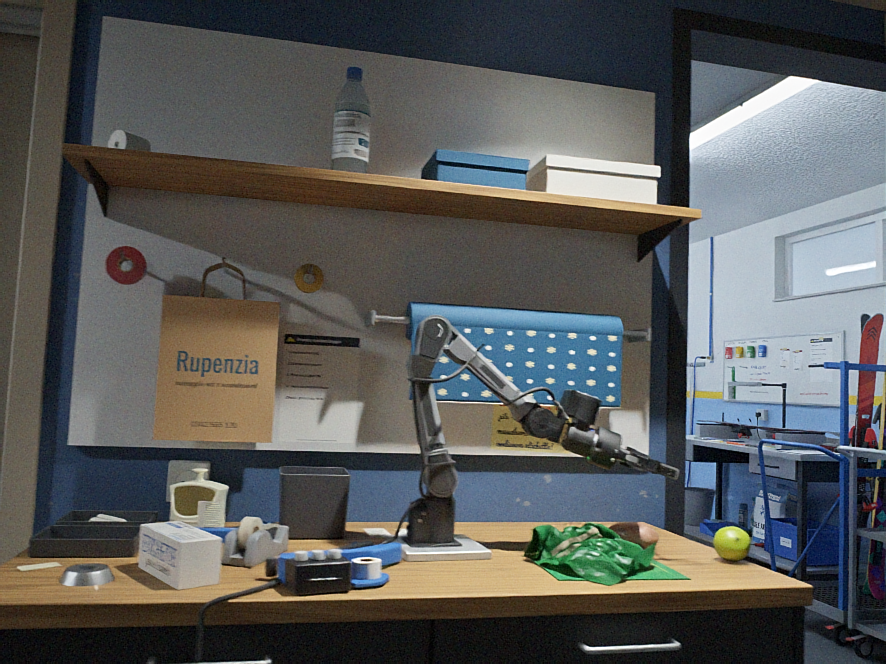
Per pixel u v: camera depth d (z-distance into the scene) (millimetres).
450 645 1136
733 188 4872
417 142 1759
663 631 1217
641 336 1758
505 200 1585
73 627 1001
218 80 1663
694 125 3751
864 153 4064
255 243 1658
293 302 1669
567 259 1826
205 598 1053
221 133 1657
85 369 1561
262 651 1073
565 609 1161
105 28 1615
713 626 1239
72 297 1583
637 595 1190
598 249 1847
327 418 1669
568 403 1450
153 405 1587
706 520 5488
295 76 1703
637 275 1867
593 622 1191
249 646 1070
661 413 1879
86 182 1604
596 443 1494
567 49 1886
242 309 1568
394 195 1582
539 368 1659
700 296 6523
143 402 1583
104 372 1569
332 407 1673
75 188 1598
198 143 1644
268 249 1664
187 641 1051
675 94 1940
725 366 6078
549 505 1795
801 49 2047
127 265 1594
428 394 1419
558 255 1822
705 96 3395
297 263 1677
